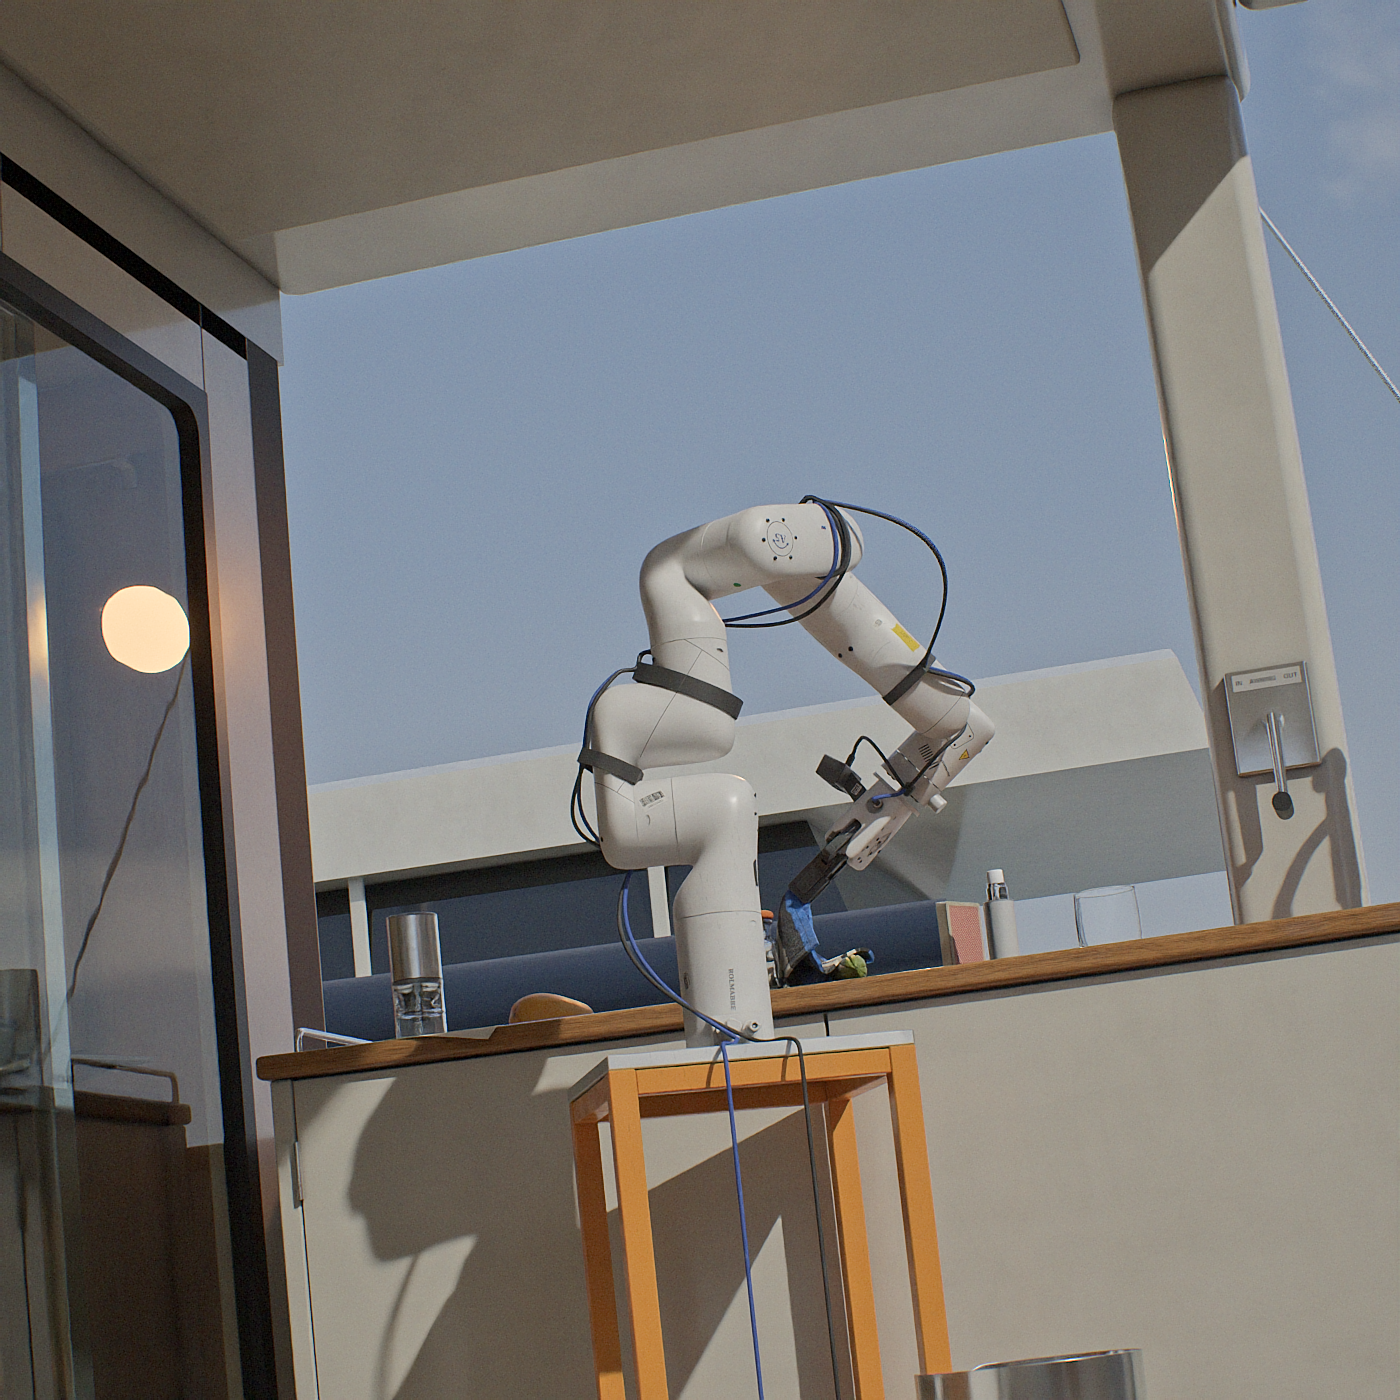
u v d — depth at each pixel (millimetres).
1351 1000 2998
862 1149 3110
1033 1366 1944
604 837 2945
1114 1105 3045
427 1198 3234
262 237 3960
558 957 7530
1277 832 3520
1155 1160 3022
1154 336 3695
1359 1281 2939
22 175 3363
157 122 3524
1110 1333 2999
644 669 2988
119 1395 3547
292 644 4015
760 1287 3110
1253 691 3550
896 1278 3072
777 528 2989
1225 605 3593
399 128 3627
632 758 2960
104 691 3968
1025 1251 3040
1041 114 3821
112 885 3906
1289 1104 2995
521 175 3820
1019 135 3885
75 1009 3842
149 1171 3748
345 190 3804
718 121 3713
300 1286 3254
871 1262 3083
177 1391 3714
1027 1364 2111
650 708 2952
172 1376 3707
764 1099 3061
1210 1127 3013
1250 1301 2965
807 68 3579
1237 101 3737
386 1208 3245
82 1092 3582
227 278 3977
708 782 2950
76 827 3938
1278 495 3602
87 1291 3513
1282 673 3544
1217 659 3583
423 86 3512
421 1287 3215
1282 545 3588
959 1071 3098
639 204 3993
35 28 3232
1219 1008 3035
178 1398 3713
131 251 3657
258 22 3288
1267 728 3510
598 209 3996
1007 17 3487
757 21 3432
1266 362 3641
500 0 3304
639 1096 2747
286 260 4054
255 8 3252
